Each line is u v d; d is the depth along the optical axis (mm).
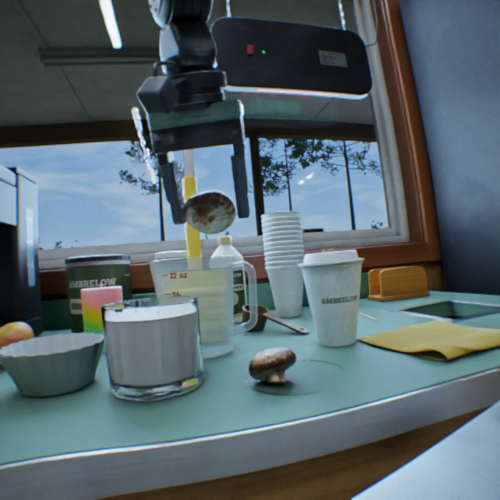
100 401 280
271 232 687
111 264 591
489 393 263
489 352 311
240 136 256
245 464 213
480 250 787
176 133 255
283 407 251
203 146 260
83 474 190
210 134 255
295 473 234
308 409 242
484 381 263
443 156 888
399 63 978
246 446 214
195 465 206
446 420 267
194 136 256
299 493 234
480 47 726
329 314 416
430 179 963
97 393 301
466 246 833
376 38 953
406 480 109
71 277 576
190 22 227
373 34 1055
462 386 257
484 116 737
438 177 918
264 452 217
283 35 869
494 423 137
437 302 653
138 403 275
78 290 568
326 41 898
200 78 229
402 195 1020
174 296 405
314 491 236
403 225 1011
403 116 982
